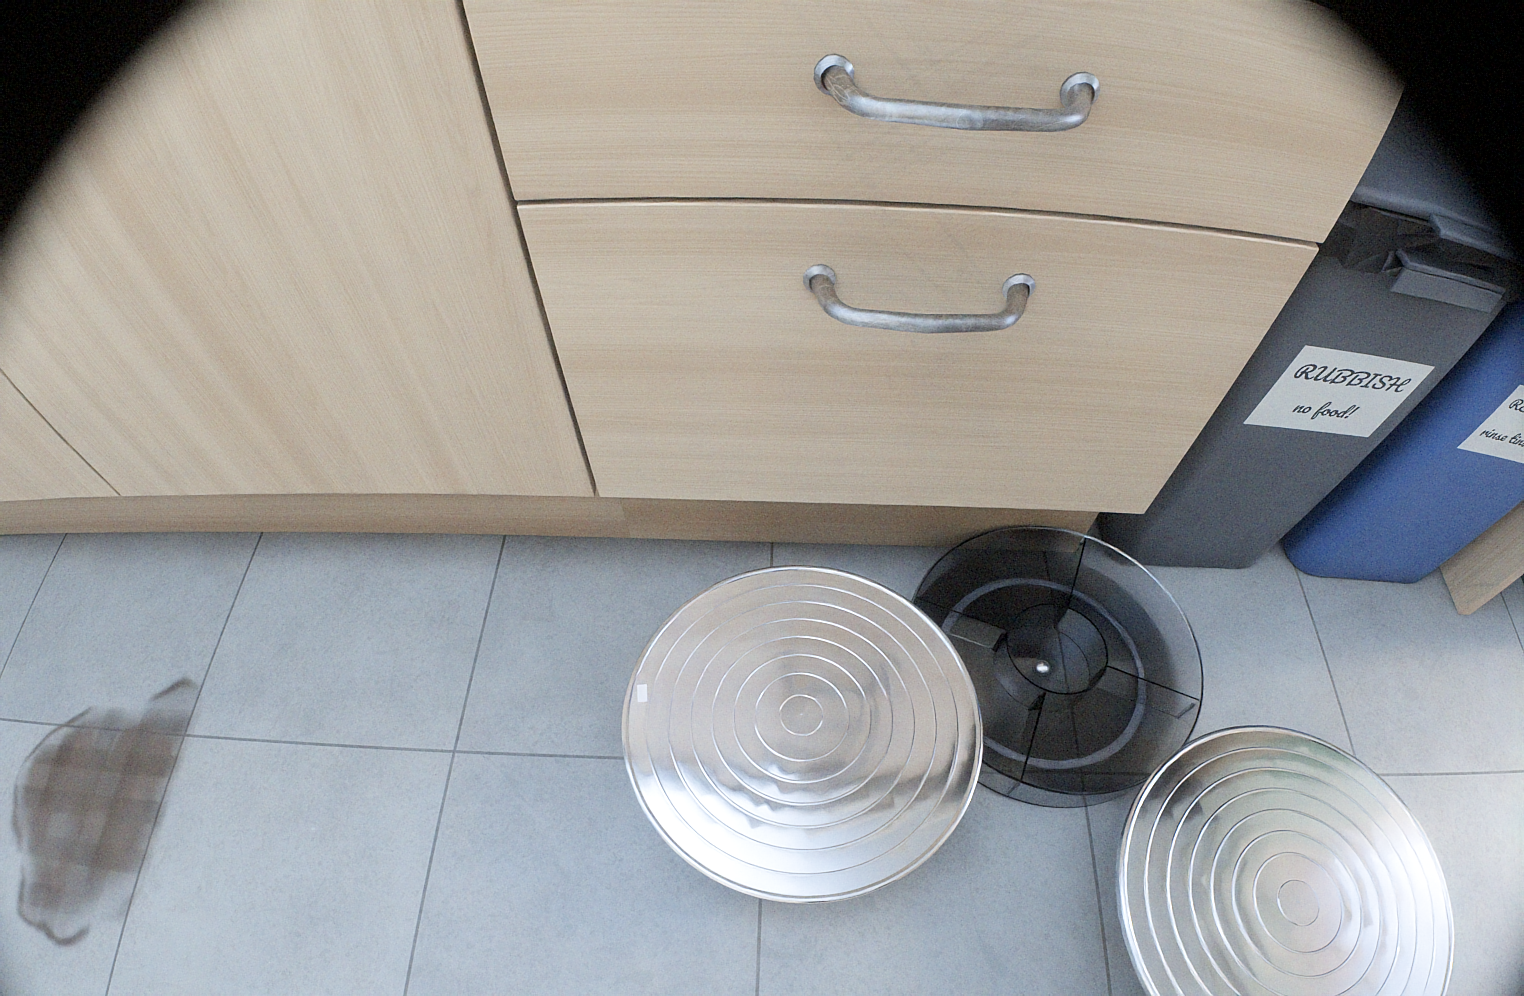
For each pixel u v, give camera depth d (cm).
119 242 42.9
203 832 67.7
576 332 50.7
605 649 76.9
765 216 42.6
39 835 67.0
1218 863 56.2
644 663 64.8
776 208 42.1
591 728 72.8
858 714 62.4
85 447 61.3
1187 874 55.9
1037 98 35.5
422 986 61.7
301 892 65.3
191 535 84.5
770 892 55.7
